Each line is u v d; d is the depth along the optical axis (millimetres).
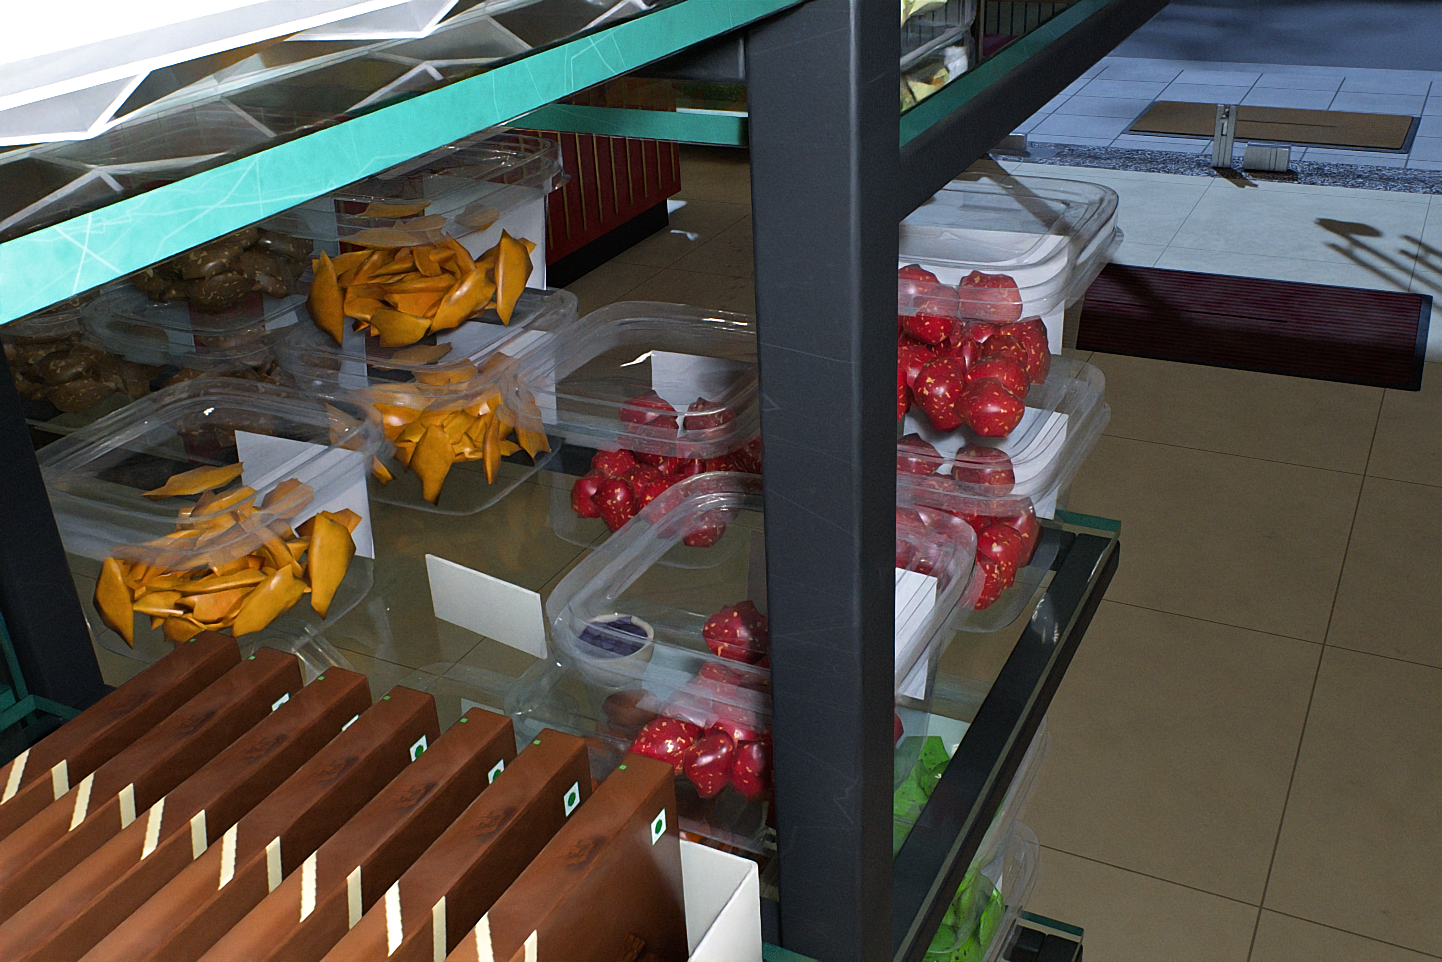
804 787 364
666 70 296
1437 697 2033
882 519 334
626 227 3990
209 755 371
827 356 306
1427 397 2912
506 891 309
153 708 381
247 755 356
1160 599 2293
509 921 301
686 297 3648
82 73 143
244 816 336
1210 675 2106
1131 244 3847
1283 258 3691
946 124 338
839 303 299
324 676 385
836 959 386
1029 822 1843
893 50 289
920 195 328
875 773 364
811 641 342
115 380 811
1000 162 4632
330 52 178
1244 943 1644
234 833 330
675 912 361
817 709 351
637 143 3891
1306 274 3578
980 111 357
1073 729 2008
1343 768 1907
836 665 342
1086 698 2071
